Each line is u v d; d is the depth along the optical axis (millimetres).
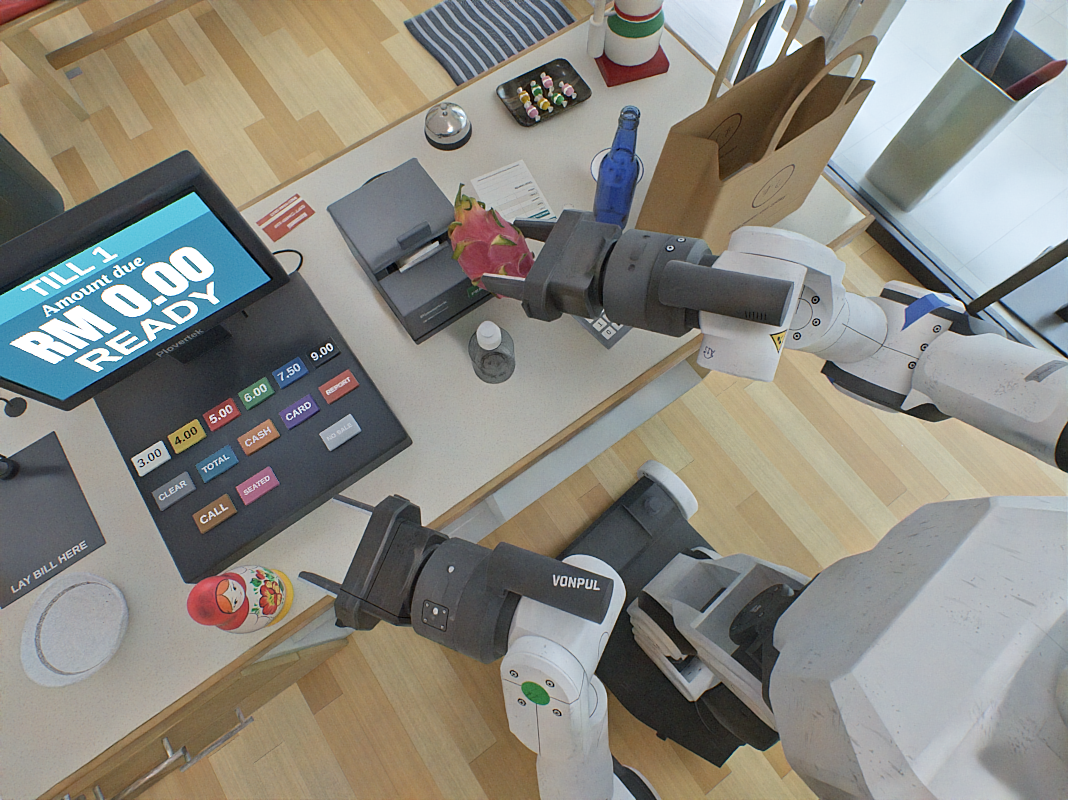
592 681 505
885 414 1815
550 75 1032
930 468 1759
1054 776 305
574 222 545
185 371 815
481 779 1513
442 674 1593
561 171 971
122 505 801
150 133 2199
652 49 989
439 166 977
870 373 604
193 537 742
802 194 893
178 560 733
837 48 1176
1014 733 312
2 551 779
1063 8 2350
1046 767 307
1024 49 1664
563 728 416
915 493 1736
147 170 552
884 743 326
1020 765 307
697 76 1033
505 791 1503
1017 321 1911
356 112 2220
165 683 729
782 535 1701
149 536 787
